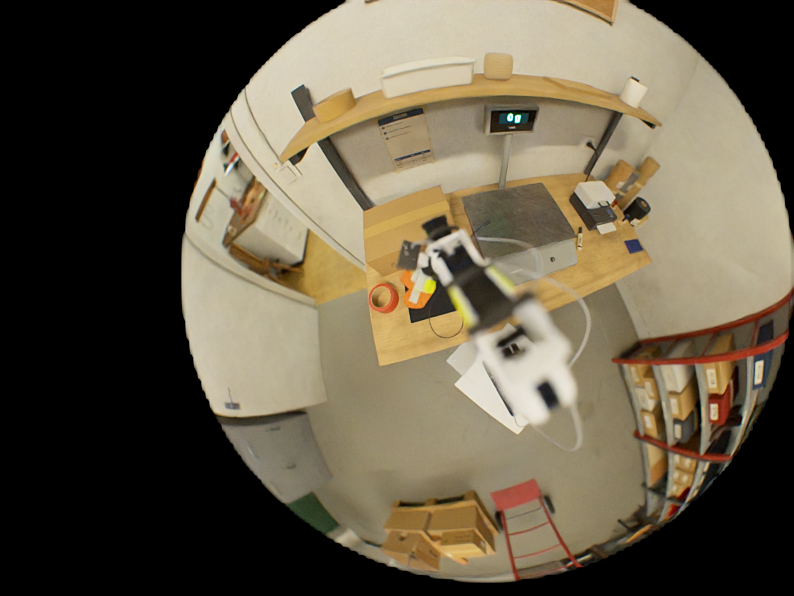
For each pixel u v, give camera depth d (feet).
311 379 3.317
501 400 1.636
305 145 0.739
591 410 3.947
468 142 2.065
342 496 2.143
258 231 2.929
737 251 1.520
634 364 3.781
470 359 4.399
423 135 1.763
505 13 0.633
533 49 1.055
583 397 4.101
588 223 2.504
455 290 0.827
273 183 1.193
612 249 2.487
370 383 3.980
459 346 4.509
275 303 2.875
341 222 2.377
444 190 2.709
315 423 3.191
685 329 3.052
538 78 1.213
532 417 0.538
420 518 1.968
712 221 1.975
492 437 3.676
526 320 0.677
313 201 1.804
